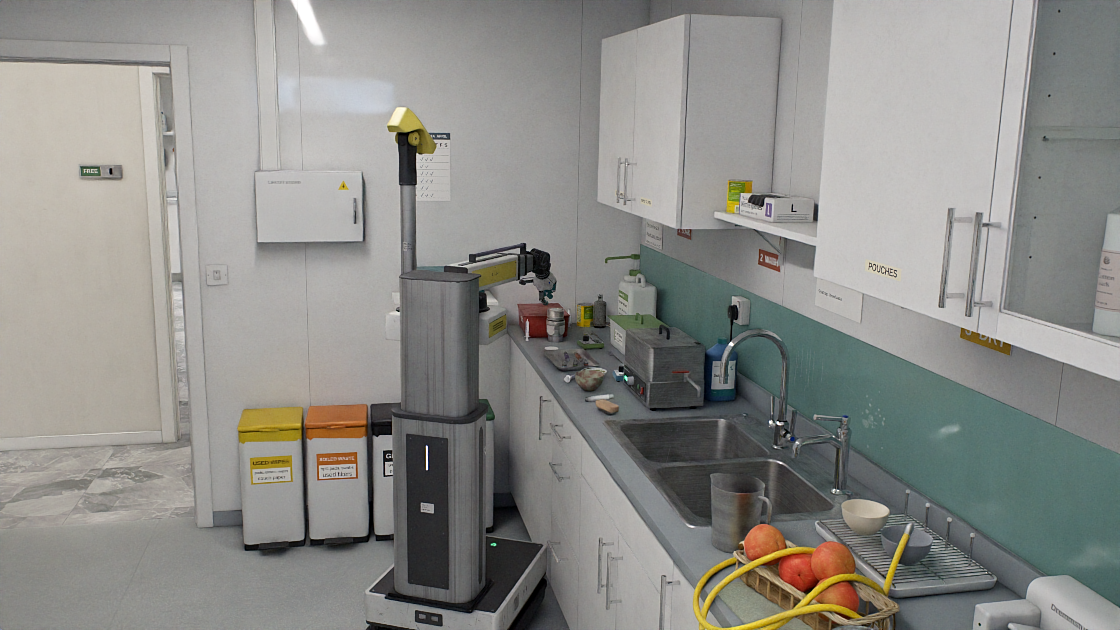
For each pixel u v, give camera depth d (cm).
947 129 163.8
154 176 508.7
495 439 451.5
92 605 359.1
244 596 368.1
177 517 438.7
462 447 301.8
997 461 201.3
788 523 226.9
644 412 311.4
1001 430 199.8
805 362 286.2
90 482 477.8
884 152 183.3
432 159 419.6
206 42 391.0
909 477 233.6
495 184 428.0
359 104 408.7
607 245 444.8
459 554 308.7
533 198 432.9
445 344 298.3
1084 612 160.3
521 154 427.9
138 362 526.9
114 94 498.1
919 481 229.4
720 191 303.6
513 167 428.2
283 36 396.9
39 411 520.7
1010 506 197.6
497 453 453.1
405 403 306.5
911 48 173.7
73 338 517.1
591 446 284.8
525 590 336.8
